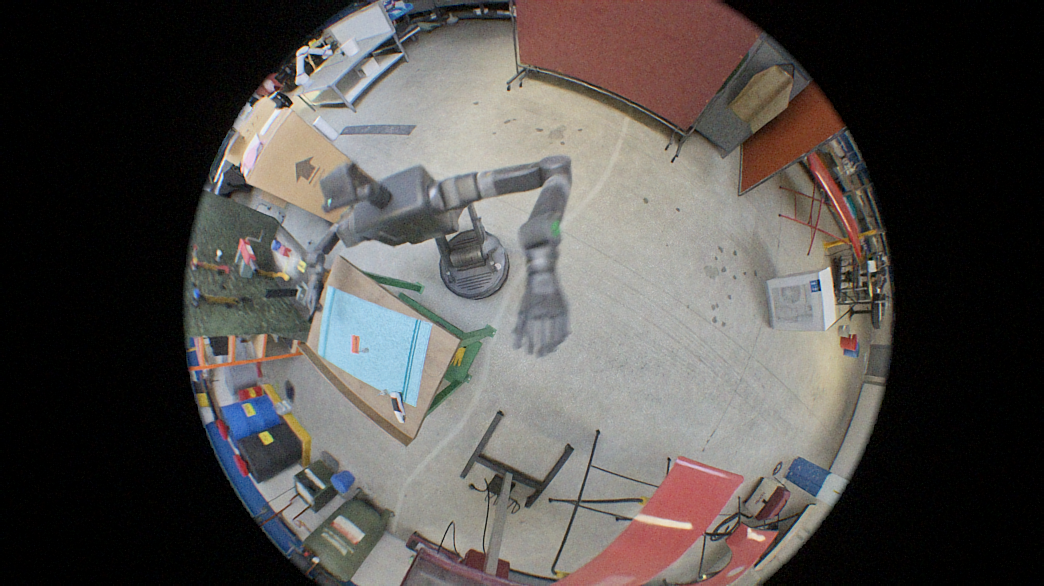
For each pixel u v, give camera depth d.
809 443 1.679
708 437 1.723
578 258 1.788
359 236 0.613
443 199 0.616
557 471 1.600
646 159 1.825
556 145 1.829
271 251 0.933
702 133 1.723
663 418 1.736
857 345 1.419
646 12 0.595
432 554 0.431
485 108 1.852
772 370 1.743
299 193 0.990
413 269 1.788
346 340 0.866
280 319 0.730
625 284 1.780
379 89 1.894
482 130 1.839
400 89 1.885
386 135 1.850
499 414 1.621
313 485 1.290
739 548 0.794
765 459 1.694
